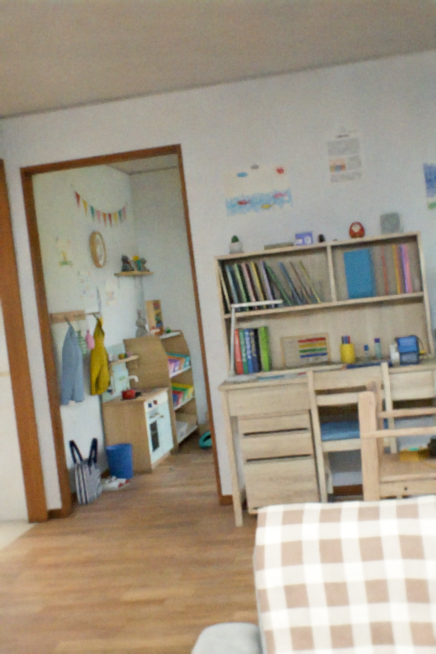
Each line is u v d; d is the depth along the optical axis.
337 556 1.509
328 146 5.126
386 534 1.506
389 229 4.965
